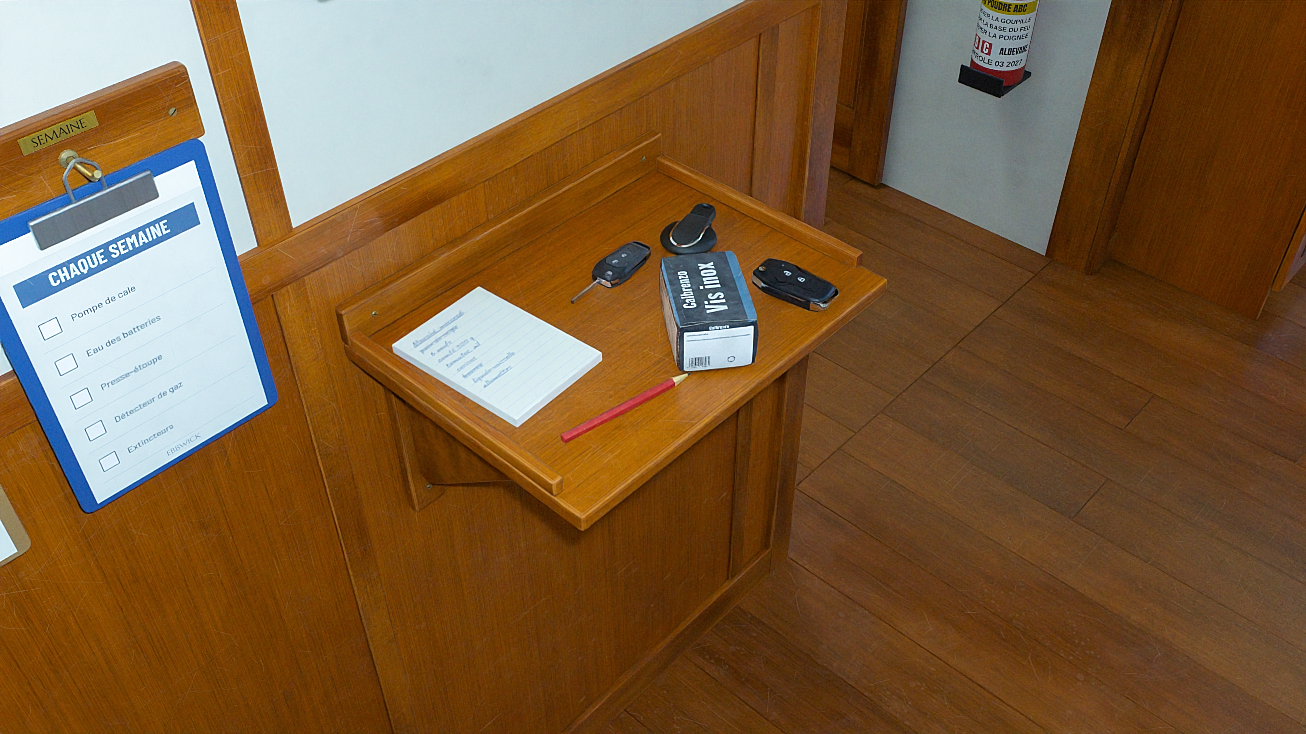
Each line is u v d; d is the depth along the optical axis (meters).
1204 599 1.980
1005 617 1.954
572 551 1.514
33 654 0.951
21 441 0.855
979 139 2.660
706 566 1.842
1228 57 2.283
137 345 0.857
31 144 0.745
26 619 0.930
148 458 0.910
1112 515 2.118
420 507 1.210
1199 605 1.971
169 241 0.837
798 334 1.050
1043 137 2.545
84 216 0.776
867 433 2.274
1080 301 2.570
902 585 2.004
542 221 1.151
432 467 1.151
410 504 1.210
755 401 1.707
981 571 2.025
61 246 0.779
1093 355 2.439
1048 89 2.480
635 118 1.209
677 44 1.187
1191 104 2.379
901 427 2.285
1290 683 1.859
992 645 1.914
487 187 1.094
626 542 1.611
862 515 2.120
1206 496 2.150
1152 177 2.516
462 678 1.456
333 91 0.918
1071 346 2.460
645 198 1.210
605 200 1.208
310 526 1.125
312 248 0.959
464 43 0.994
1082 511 2.125
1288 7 2.165
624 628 1.727
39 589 0.926
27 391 0.809
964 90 2.623
